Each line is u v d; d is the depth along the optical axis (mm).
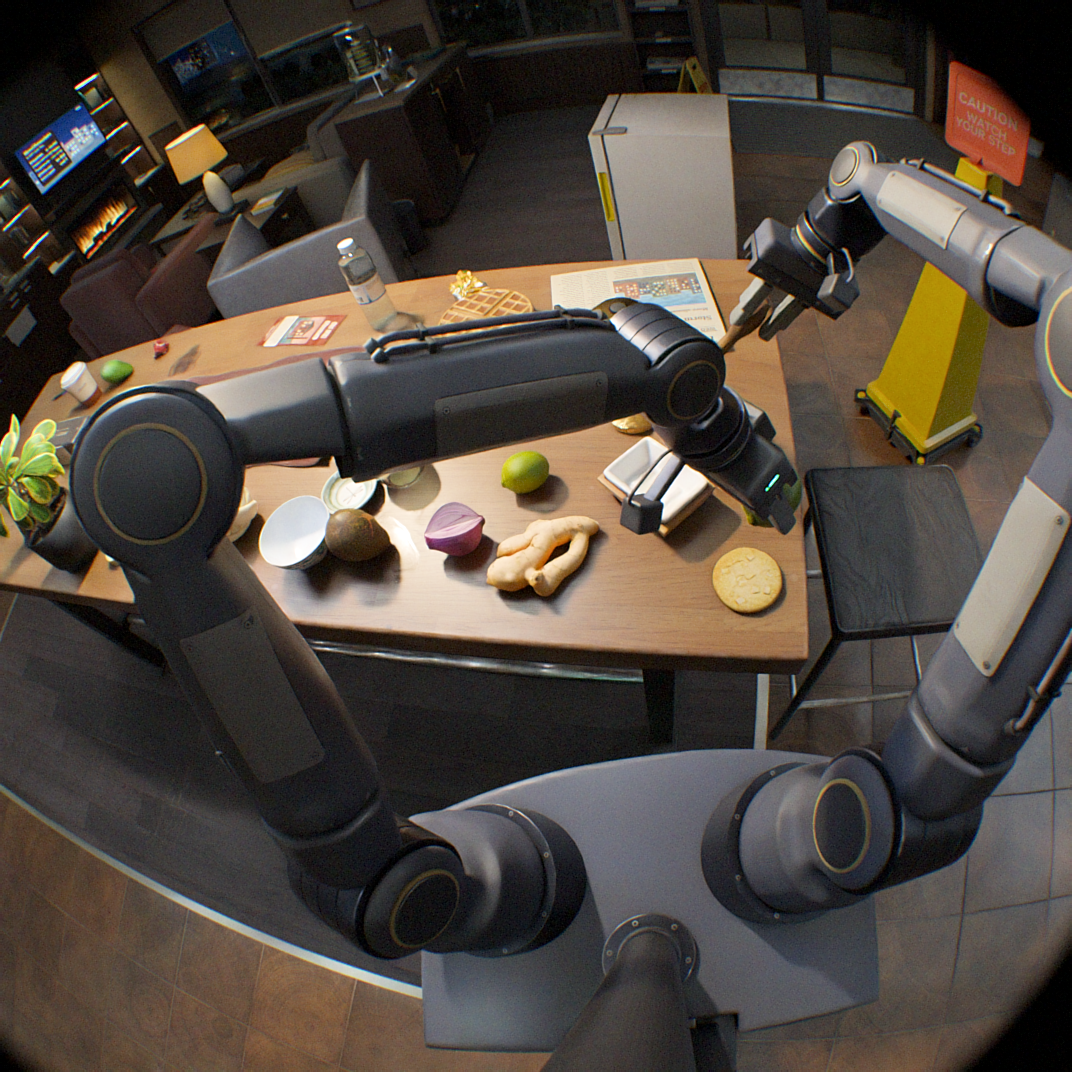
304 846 355
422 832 423
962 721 267
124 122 3985
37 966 1545
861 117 3015
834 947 437
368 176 2167
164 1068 1286
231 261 2122
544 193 3070
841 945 435
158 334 2839
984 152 846
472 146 3376
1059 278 179
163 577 277
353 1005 1342
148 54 3422
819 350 2022
